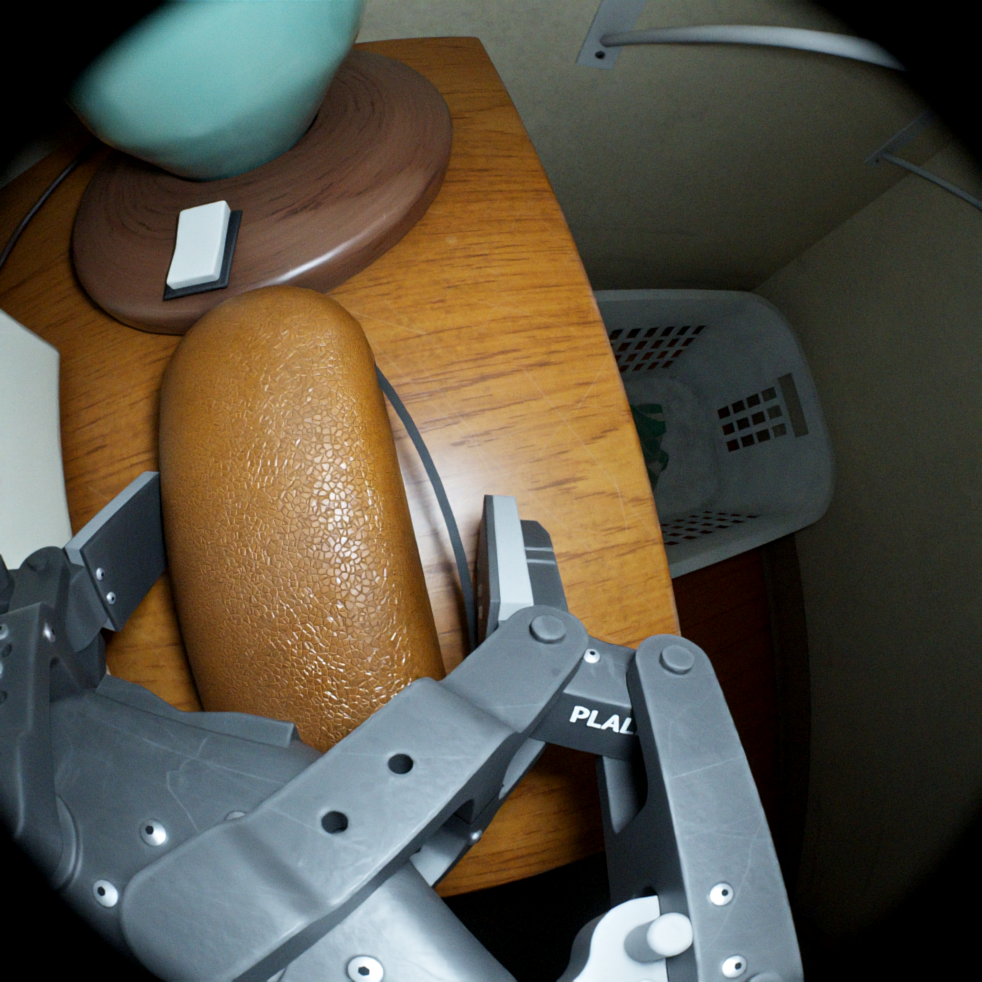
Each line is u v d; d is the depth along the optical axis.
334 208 0.114
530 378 0.140
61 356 0.111
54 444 0.099
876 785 0.536
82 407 0.112
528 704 0.052
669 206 0.456
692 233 0.523
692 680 0.056
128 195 0.099
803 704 0.774
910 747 0.472
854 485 0.612
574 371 0.143
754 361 0.726
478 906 0.680
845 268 0.510
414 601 0.093
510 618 0.065
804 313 0.631
